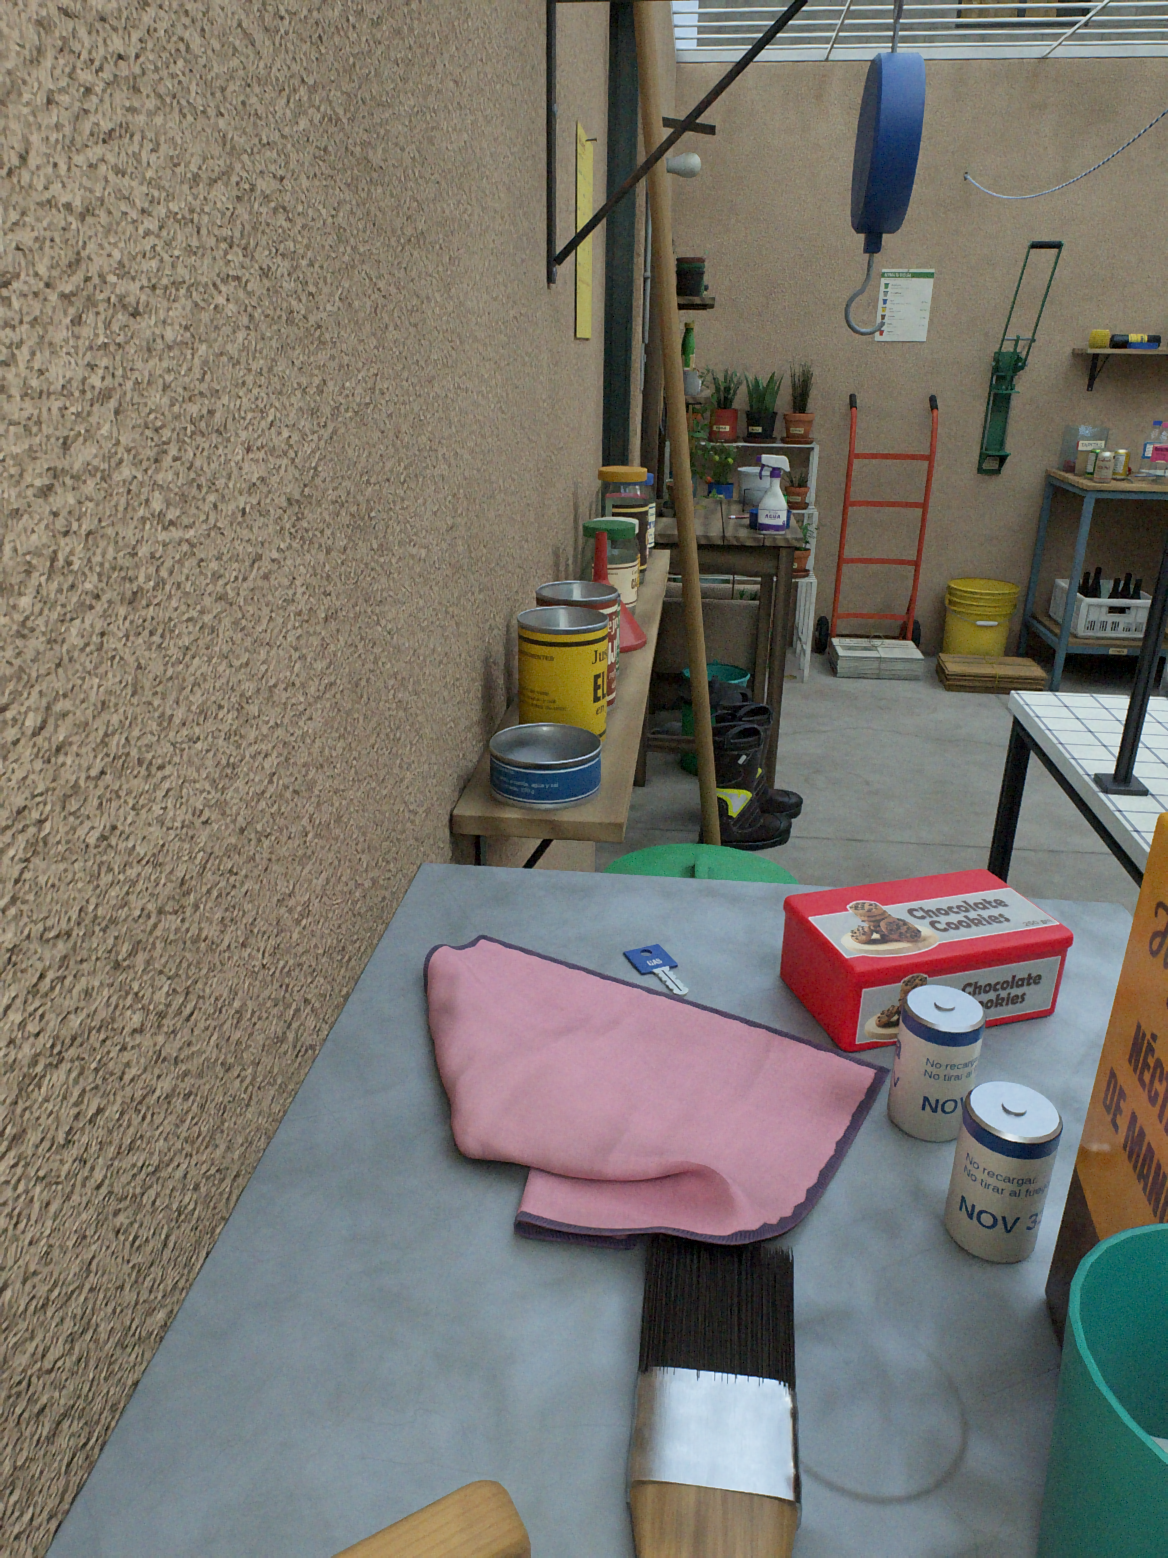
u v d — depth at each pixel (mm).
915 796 3409
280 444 434
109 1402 336
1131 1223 314
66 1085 303
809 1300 386
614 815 779
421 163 622
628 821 3206
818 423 4692
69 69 280
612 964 593
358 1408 345
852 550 4884
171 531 348
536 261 1054
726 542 3122
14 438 266
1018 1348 368
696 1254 387
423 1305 382
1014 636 4954
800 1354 365
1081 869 2946
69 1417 313
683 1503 303
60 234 280
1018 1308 384
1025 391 4556
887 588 4932
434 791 735
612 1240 408
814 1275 396
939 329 4501
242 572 404
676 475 1809
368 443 549
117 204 306
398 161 577
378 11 530
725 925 634
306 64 441
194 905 378
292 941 477
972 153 4249
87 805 307
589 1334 372
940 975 517
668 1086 488
